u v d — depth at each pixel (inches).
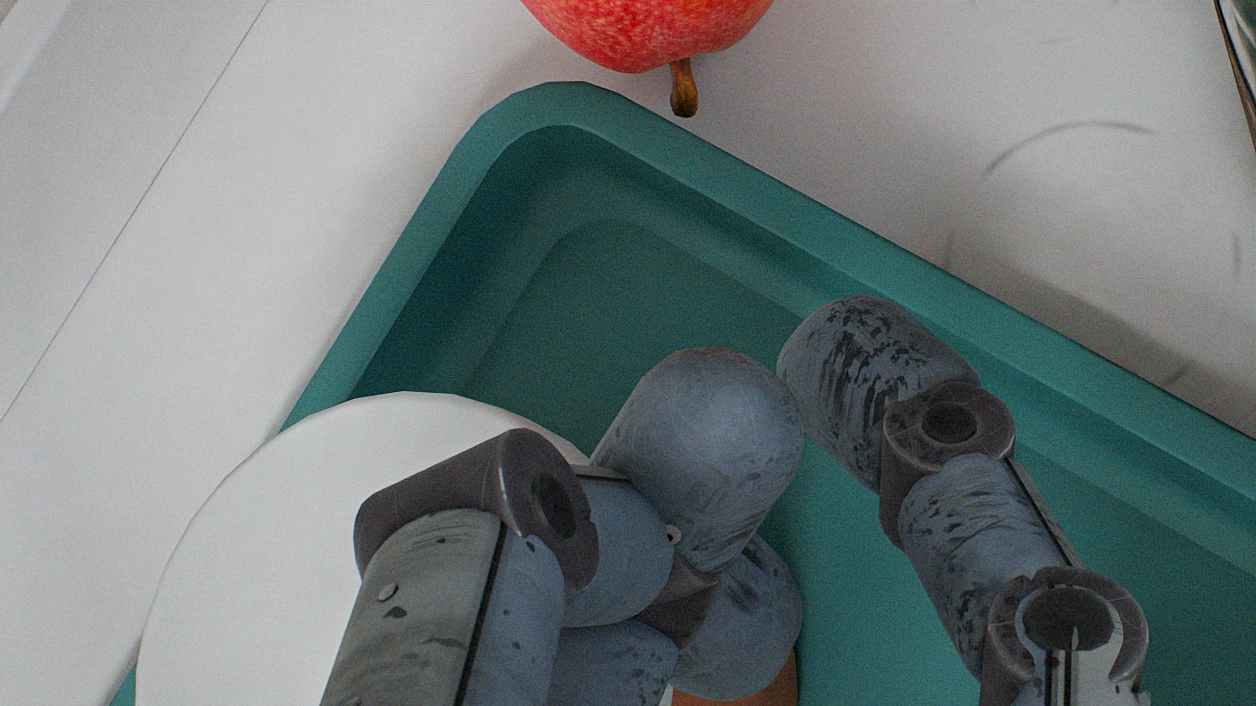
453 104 16.14
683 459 8.54
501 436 7.69
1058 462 13.96
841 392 9.71
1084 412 13.42
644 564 8.46
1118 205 14.45
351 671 6.78
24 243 15.74
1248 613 13.37
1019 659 8.32
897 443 9.34
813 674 14.05
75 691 15.70
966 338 13.61
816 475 14.41
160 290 16.43
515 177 15.19
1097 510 13.81
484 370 15.33
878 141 15.08
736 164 14.38
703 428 8.53
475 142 14.99
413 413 11.43
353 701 6.58
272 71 16.69
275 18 16.82
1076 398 13.30
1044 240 14.53
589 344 15.15
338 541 11.35
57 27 15.00
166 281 16.44
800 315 14.75
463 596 7.01
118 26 15.52
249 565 11.46
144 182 16.57
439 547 7.23
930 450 9.31
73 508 16.12
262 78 16.70
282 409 15.85
